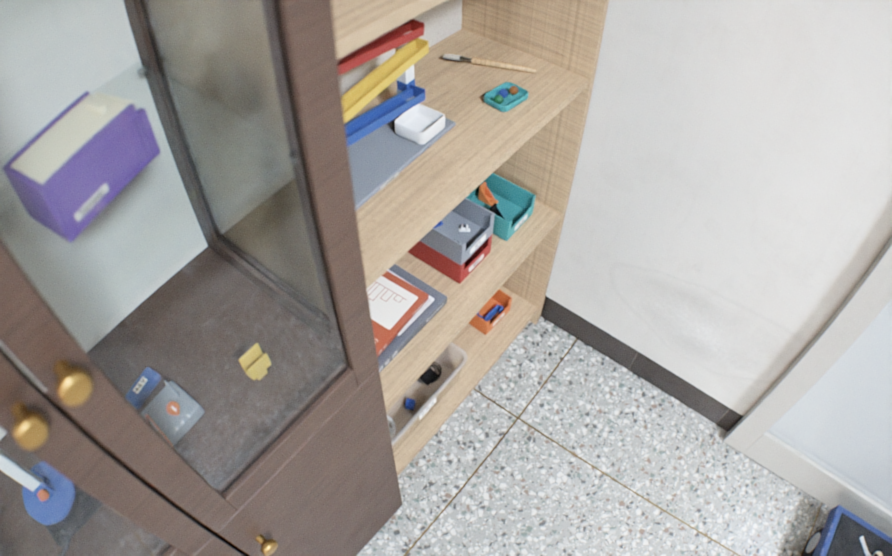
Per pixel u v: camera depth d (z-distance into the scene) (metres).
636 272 1.282
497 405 1.472
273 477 0.642
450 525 1.275
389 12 0.495
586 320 1.517
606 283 1.374
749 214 0.976
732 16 0.756
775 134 0.837
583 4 0.895
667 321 1.311
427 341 1.076
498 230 1.215
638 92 0.980
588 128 1.113
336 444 0.748
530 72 0.996
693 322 1.254
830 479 1.160
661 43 0.880
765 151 0.872
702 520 1.252
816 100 0.742
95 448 0.367
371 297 1.095
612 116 1.055
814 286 0.957
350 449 0.800
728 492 1.293
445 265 1.142
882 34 0.585
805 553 1.133
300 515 0.773
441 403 1.389
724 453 1.363
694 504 1.281
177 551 0.534
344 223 0.509
